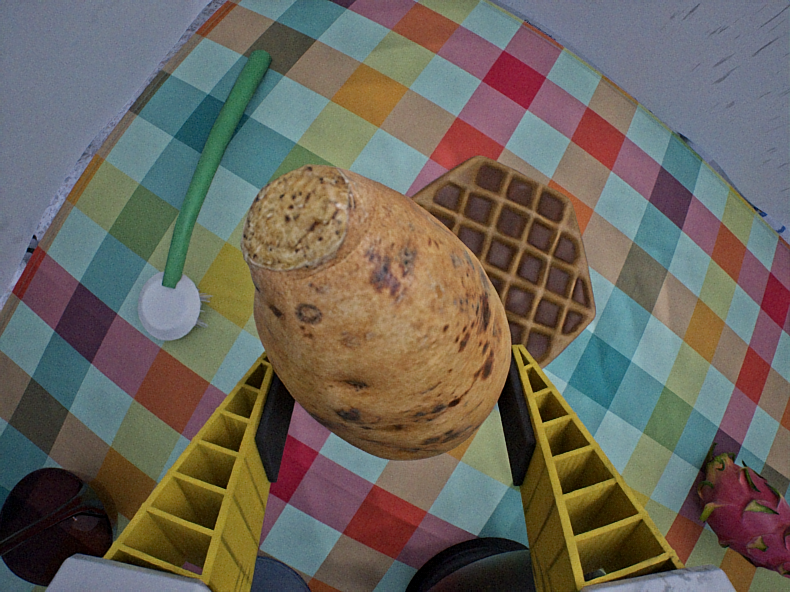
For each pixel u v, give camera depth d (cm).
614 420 37.5
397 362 6.6
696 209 41.4
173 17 33.4
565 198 37.2
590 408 37.4
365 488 34.3
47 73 25.4
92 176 34.0
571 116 40.4
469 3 40.6
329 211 5.6
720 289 40.8
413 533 34.3
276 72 37.1
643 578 5.6
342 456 34.4
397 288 6.1
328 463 34.2
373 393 7.2
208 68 36.4
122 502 31.4
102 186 34.1
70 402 31.7
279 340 7.1
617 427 37.5
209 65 36.4
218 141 31.9
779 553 29.7
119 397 32.5
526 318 35.6
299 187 5.8
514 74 40.1
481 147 38.7
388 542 34.0
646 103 41.5
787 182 37.1
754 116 34.3
